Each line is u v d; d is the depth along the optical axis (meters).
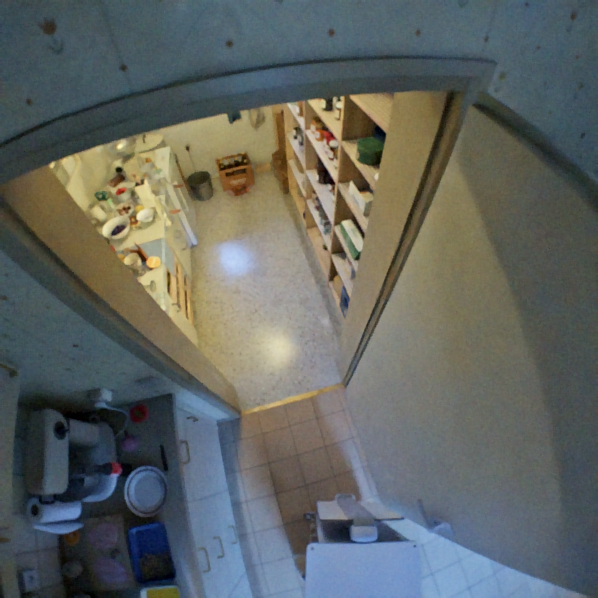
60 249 0.500
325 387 2.097
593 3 0.283
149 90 0.309
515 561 0.457
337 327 2.363
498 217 0.406
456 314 0.575
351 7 0.290
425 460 0.879
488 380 0.512
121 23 0.240
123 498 0.979
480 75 0.388
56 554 0.794
